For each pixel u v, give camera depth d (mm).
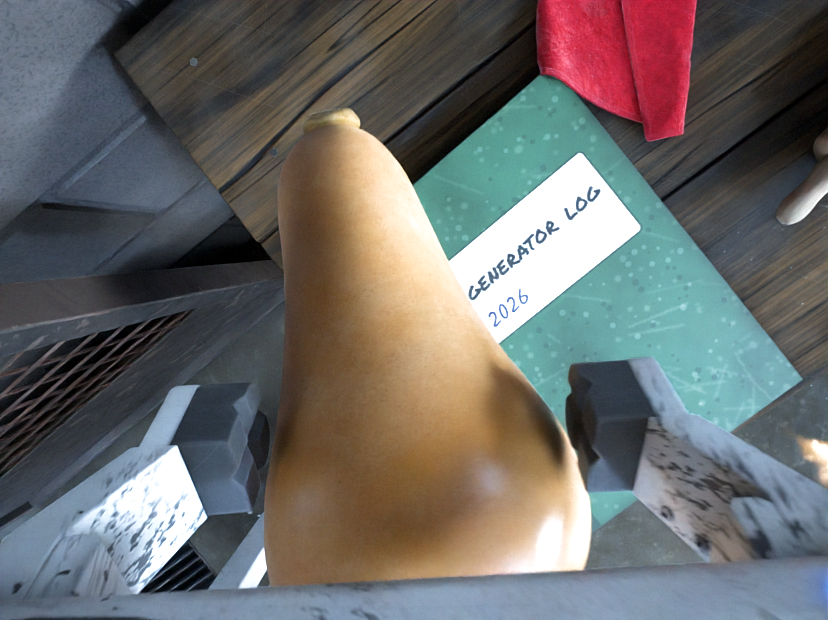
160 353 919
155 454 88
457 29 394
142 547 88
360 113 405
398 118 404
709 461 81
